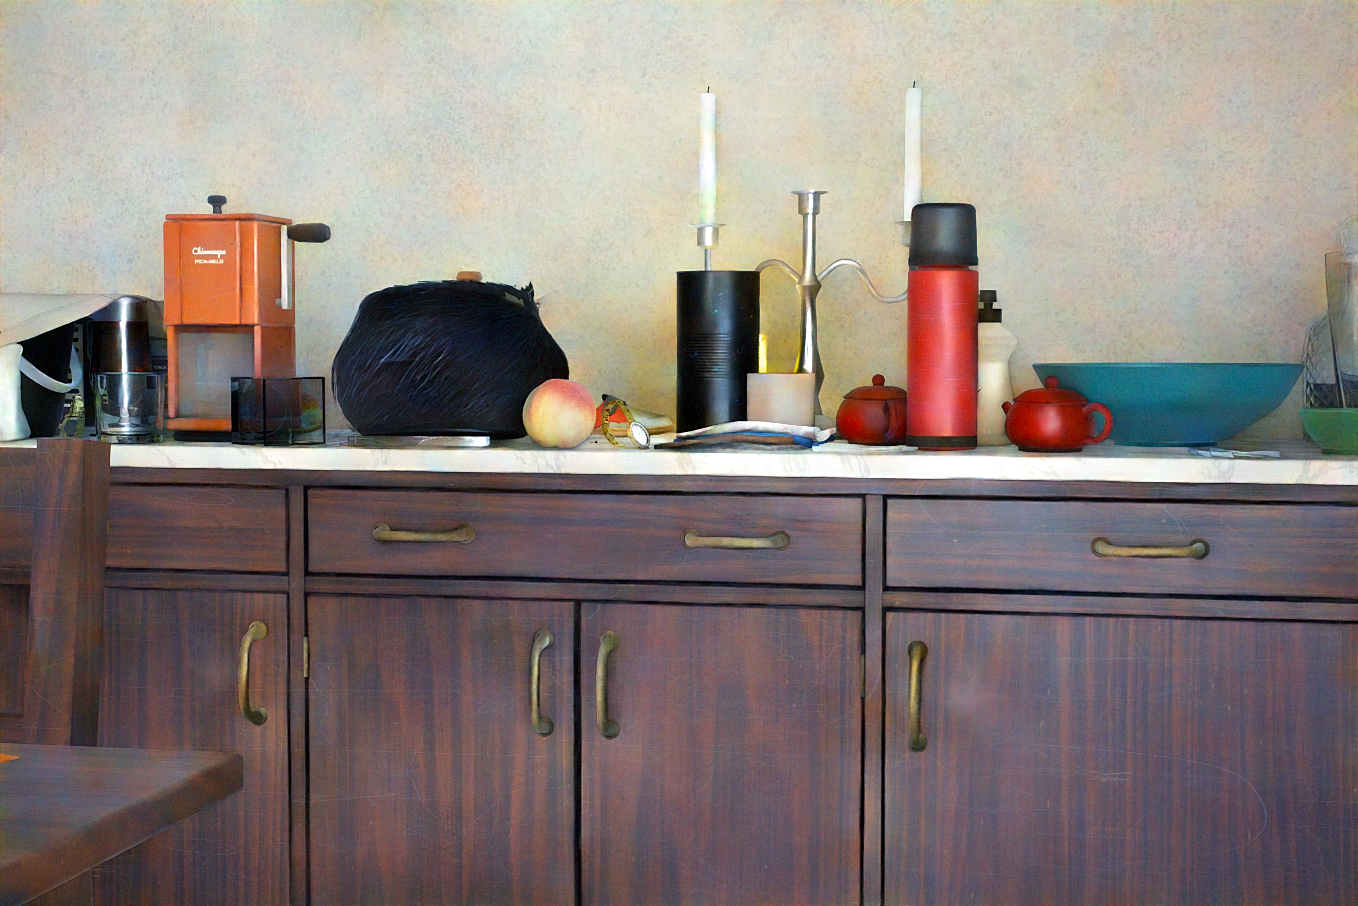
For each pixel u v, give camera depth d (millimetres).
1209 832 2085
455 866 2250
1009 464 2091
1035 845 2121
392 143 2717
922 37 2570
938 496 2544
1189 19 2504
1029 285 2559
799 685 2162
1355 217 2477
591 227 2668
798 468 2135
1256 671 2067
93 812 987
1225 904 2085
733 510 2167
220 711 2296
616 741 2206
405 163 2715
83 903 1084
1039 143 2548
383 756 2260
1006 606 2114
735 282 2402
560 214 2676
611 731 2188
